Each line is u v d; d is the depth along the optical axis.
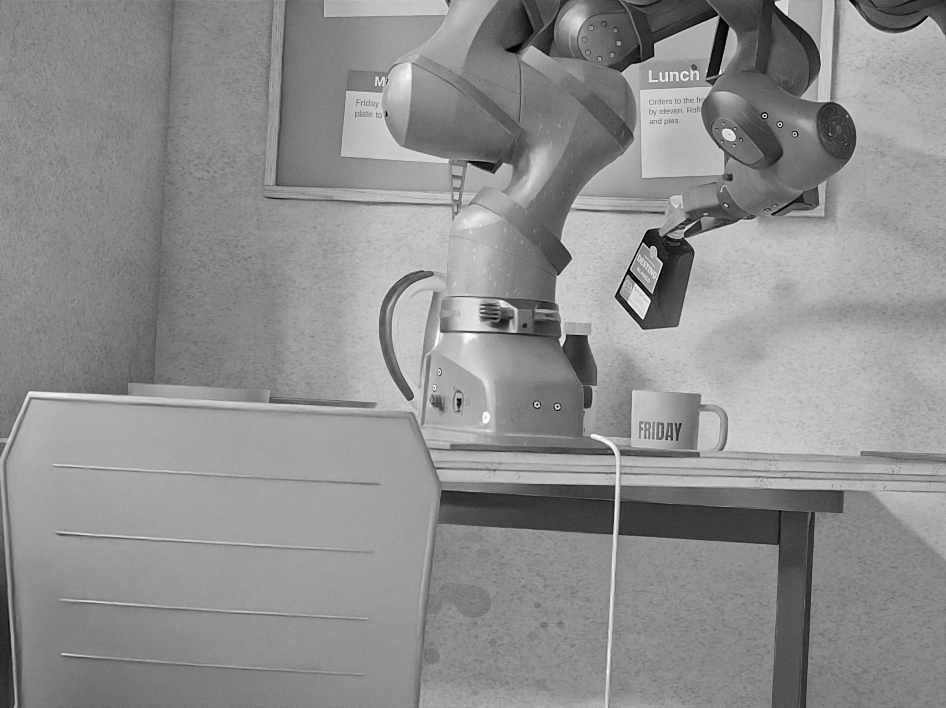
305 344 3.076
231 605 1.795
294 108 3.078
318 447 1.774
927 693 2.901
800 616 2.202
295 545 1.786
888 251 2.928
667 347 2.980
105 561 1.808
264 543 1.787
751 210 2.526
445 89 1.986
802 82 2.457
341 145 3.064
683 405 2.382
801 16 2.948
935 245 2.917
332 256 3.073
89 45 2.791
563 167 2.006
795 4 2.950
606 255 3.000
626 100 2.026
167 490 1.792
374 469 1.776
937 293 2.914
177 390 2.476
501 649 3.011
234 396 2.492
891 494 2.918
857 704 2.918
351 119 3.061
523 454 1.913
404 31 3.052
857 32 2.944
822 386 2.939
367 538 1.783
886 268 2.928
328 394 3.068
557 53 2.586
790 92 2.436
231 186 3.104
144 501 1.796
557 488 2.216
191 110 3.118
